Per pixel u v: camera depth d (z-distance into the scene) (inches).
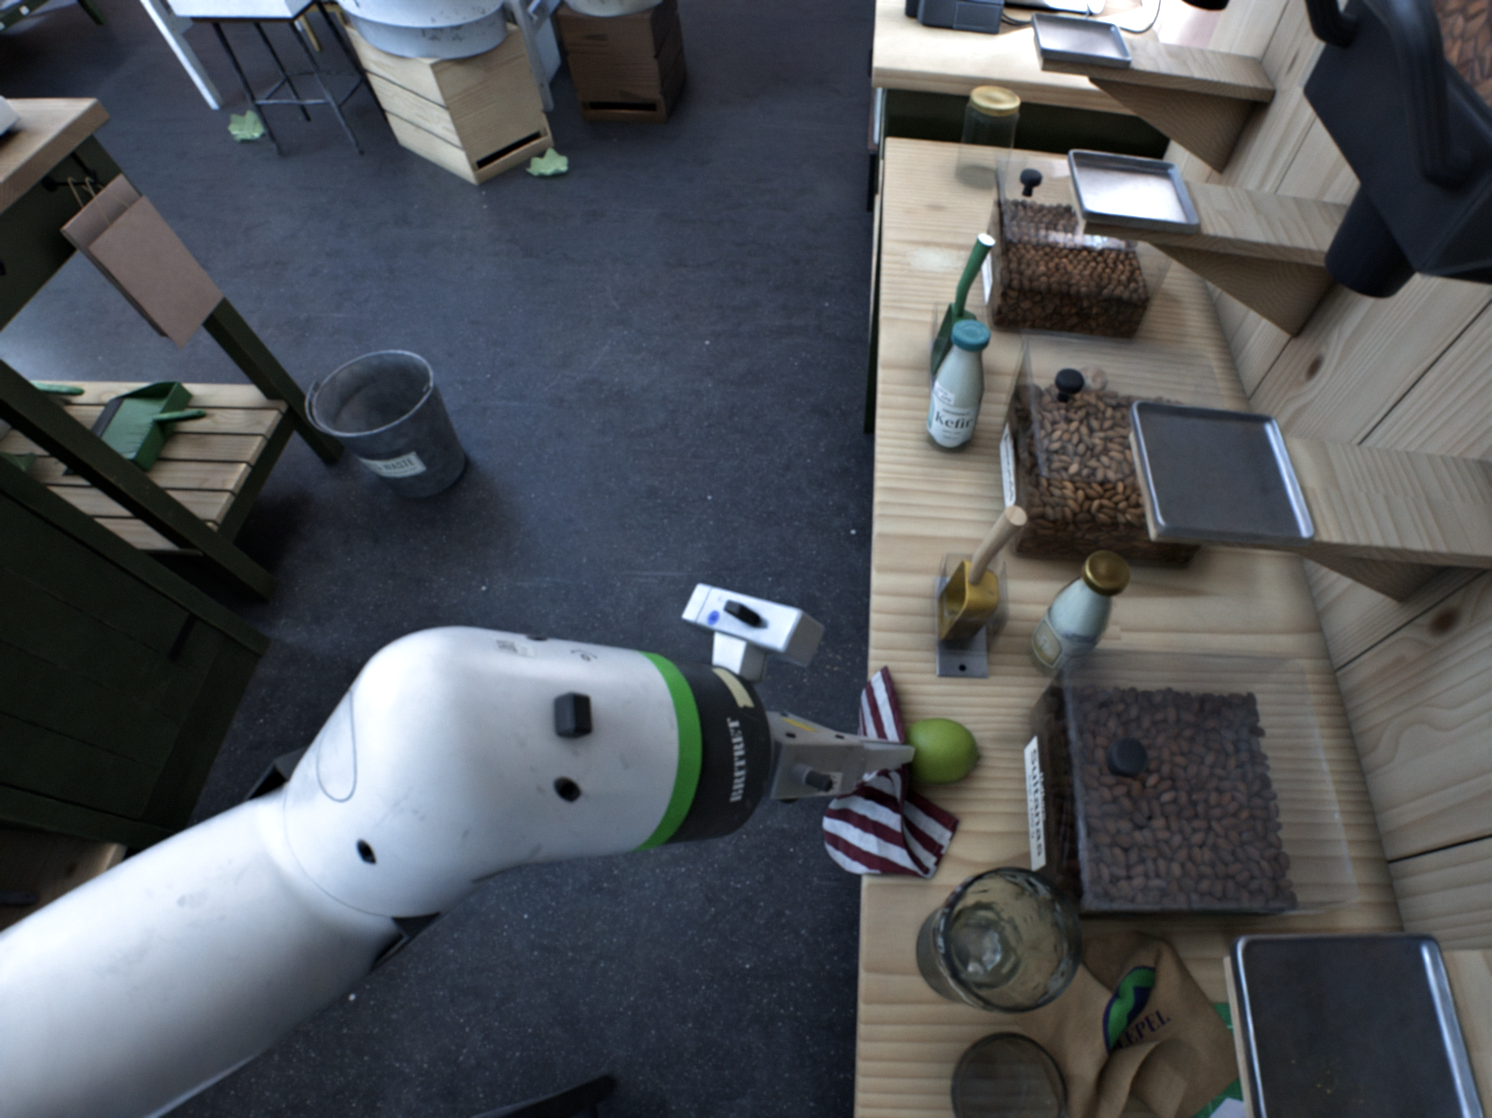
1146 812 21.97
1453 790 21.65
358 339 76.84
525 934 49.52
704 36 118.24
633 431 72.31
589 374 75.88
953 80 42.97
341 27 115.14
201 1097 42.83
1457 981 13.41
